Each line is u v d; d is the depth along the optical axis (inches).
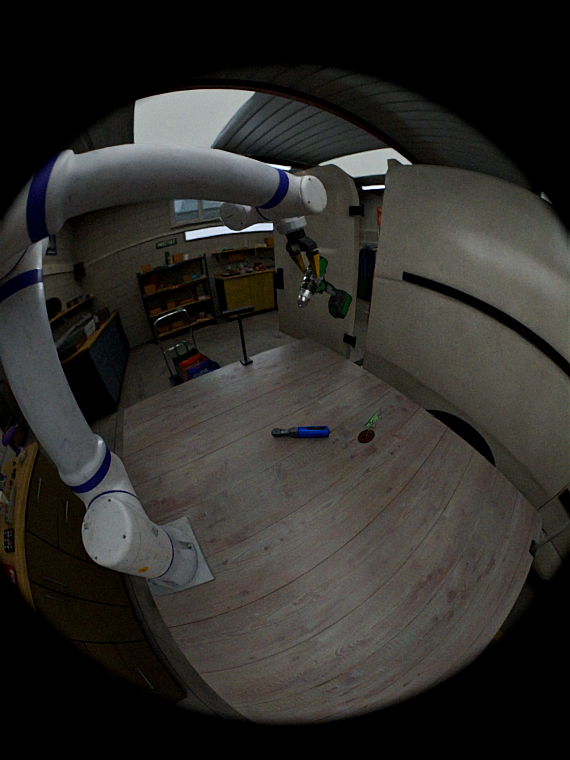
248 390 39.88
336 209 34.24
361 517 20.37
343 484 24.12
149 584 12.72
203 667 5.36
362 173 89.82
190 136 33.01
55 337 54.54
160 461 27.44
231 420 33.93
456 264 20.44
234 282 135.55
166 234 104.96
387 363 43.02
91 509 9.85
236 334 132.64
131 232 88.85
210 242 127.89
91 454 11.50
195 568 15.23
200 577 14.77
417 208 20.86
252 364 47.19
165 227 101.74
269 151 66.25
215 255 136.61
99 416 76.39
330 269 45.23
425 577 12.49
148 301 127.81
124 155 2.21
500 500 15.72
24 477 12.66
